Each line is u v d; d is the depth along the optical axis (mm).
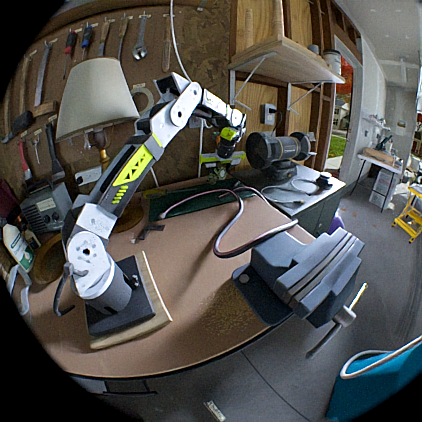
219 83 583
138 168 183
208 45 467
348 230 1466
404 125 2231
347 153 1886
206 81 550
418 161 2856
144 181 586
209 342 143
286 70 537
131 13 204
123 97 230
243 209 459
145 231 346
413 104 1788
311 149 1203
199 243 331
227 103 649
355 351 390
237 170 950
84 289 94
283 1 469
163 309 173
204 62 502
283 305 192
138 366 75
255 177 776
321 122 1216
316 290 120
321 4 590
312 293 117
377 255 1073
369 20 588
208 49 477
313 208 580
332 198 676
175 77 200
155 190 474
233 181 626
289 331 646
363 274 931
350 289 142
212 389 294
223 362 468
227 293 226
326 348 484
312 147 1189
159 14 270
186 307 193
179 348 125
